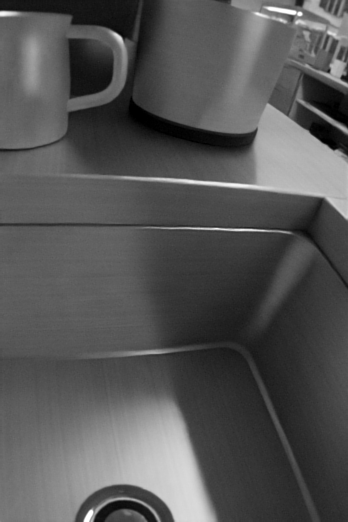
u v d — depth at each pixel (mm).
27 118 205
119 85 227
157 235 259
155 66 261
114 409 308
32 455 253
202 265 294
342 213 255
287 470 287
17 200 207
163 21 232
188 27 225
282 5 2536
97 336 329
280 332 334
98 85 389
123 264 271
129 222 243
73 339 324
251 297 346
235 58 238
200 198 244
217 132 287
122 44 207
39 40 177
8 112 197
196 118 277
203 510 247
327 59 2521
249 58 239
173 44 239
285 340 326
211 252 286
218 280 314
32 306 278
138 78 288
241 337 390
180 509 245
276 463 292
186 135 287
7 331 293
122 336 339
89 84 387
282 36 234
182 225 259
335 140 2715
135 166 232
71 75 414
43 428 275
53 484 238
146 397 325
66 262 254
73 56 538
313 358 284
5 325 286
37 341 313
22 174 197
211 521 240
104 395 317
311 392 283
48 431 274
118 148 250
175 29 230
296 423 300
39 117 210
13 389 296
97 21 334
